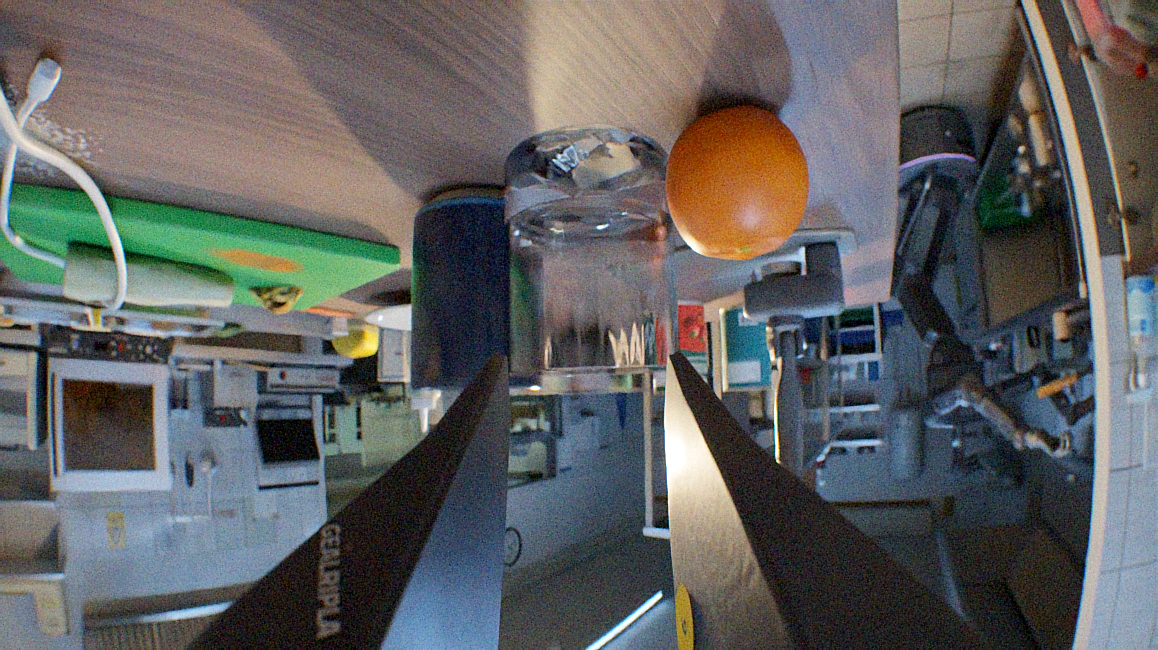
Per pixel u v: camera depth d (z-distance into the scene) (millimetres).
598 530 5468
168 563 1910
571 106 194
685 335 650
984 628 2081
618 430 5964
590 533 5331
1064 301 1035
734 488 55
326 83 158
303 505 2710
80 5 74
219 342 2334
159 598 1819
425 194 274
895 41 137
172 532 1962
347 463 8156
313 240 310
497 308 258
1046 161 1266
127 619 1563
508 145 225
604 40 153
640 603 3732
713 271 471
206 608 1983
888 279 530
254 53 131
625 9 138
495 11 136
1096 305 835
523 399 8105
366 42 141
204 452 2199
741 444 62
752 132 174
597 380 711
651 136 221
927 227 3416
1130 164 694
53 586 1150
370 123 191
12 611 988
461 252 255
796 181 179
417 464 59
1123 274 742
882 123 193
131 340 1447
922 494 4634
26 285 287
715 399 73
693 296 627
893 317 4721
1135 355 714
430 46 149
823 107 187
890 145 212
